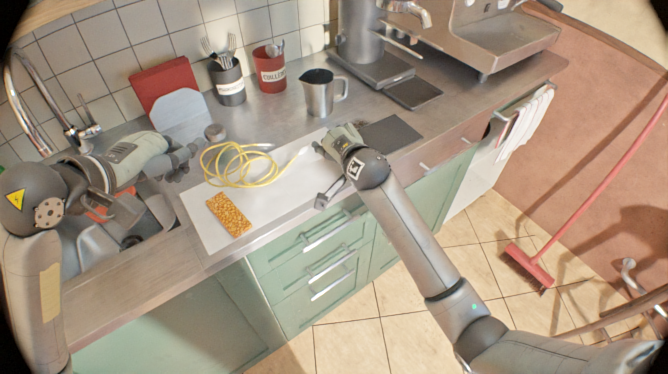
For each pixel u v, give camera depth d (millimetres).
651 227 1107
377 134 811
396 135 809
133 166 358
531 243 1624
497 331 432
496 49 926
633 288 1269
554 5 855
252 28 912
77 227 782
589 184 1281
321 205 552
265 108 890
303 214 656
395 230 484
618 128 1083
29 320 268
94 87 742
